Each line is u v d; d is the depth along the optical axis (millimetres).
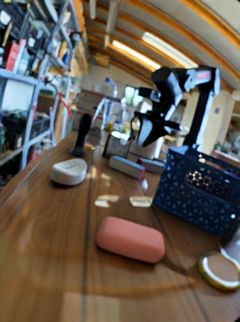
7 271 125
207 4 1567
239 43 1780
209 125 4155
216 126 3859
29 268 139
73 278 147
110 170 481
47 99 2569
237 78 2603
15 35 898
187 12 1904
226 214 278
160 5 2047
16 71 1009
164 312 127
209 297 149
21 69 1071
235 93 3266
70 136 740
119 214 287
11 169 1786
